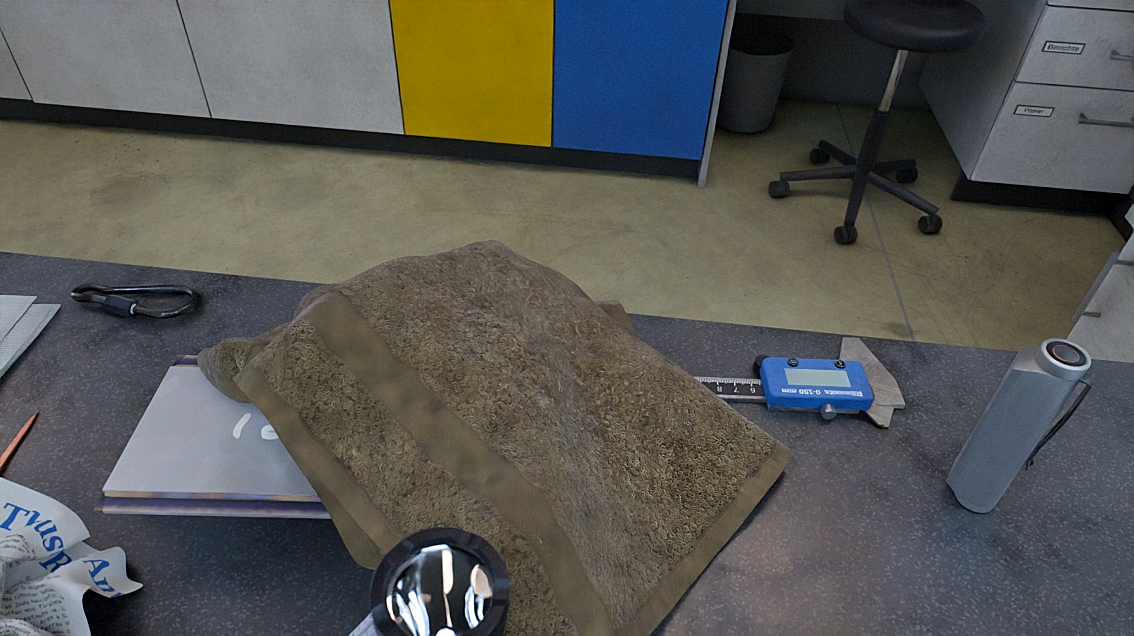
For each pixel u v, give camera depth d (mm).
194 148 2347
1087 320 1577
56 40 2174
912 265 2030
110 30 2136
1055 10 1838
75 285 508
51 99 2302
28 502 352
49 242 1976
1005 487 385
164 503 346
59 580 324
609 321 453
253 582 357
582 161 2324
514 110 2161
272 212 2110
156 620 342
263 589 354
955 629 351
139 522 378
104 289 496
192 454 365
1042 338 1832
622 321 486
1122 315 1470
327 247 2001
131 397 438
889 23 1797
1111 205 2221
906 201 2134
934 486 411
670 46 1995
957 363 482
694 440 405
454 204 2169
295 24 2066
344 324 356
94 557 346
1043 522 396
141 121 2401
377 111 2210
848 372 454
